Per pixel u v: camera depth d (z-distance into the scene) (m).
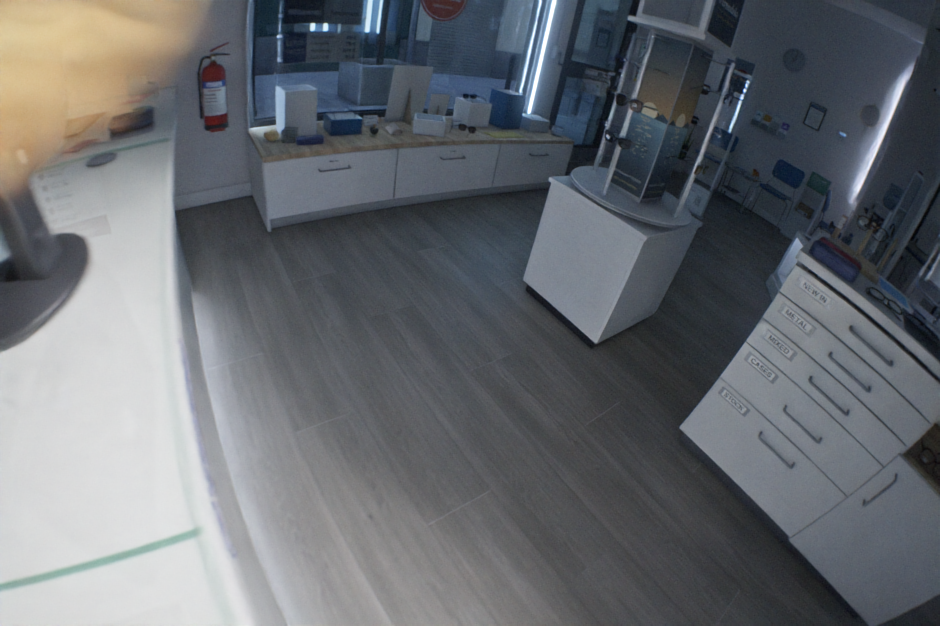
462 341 1.724
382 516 1.080
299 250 2.059
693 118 1.489
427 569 0.977
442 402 1.454
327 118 2.232
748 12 3.606
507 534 1.093
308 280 1.875
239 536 0.703
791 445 0.997
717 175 3.370
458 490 1.189
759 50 3.711
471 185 2.802
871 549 0.741
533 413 1.477
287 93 1.974
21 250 0.255
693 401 1.639
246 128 2.206
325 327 1.650
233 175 2.337
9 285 0.260
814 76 3.264
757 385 1.081
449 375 1.562
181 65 1.731
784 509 1.027
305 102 2.074
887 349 0.712
